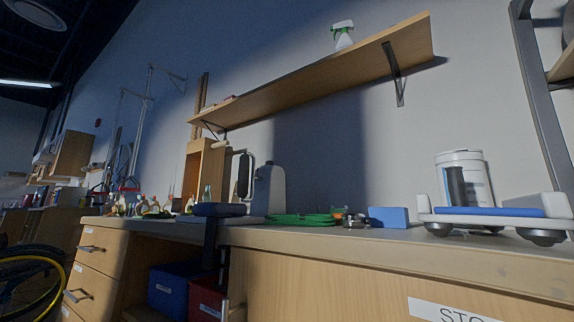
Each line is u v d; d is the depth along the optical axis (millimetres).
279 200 673
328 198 926
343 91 984
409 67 824
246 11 1617
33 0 3522
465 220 253
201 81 1768
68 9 4712
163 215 722
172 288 632
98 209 2708
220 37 1780
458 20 767
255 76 1397
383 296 253
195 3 2227
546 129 572
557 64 543
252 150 1274
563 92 594
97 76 4549
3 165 6795
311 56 1143
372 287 261
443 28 789
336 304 282
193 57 2016
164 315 636
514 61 660
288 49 1260
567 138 574
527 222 228
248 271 382
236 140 1384
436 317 222
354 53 757
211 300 515
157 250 772
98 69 4623
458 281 233
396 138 808
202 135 1646
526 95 630
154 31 2871
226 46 1694
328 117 1005
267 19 1441
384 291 253
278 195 672
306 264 318
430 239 263
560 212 232
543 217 249
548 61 622
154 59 2666
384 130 840
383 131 842
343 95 980
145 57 2896
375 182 822
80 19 4642
